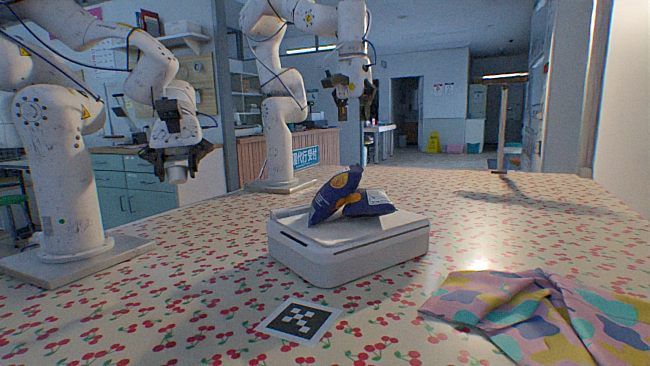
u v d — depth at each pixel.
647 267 0.570
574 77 1.598
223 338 0.424
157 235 0.812
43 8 0.676
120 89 3.070
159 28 2.715
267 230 0.656
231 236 0.789
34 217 3.782
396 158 8.313
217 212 0.994
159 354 0.398
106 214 2.676
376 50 8.709
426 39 7.572
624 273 0.552
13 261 0.639
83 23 0.706
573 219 0.827
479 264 0.603
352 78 0.913
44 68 0.645
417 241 0.629
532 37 2.419
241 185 2.892
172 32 2.479
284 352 0.395
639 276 0.541
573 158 1.661
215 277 0.587
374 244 0.566
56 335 0.440
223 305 0.499
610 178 1.080
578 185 1.183
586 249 0.651
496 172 1.442
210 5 2.516
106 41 3.020
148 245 0.712
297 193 1.204
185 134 0.717
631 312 0.436
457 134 9.021
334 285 0.534
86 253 0.641
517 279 0.496
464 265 0.601
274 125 1.230
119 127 3.172
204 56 2.604
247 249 0.708
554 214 0.871
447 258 0.632
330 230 0.589
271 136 1.244
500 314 0.449
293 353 0.393
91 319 0.473
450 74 8.812
